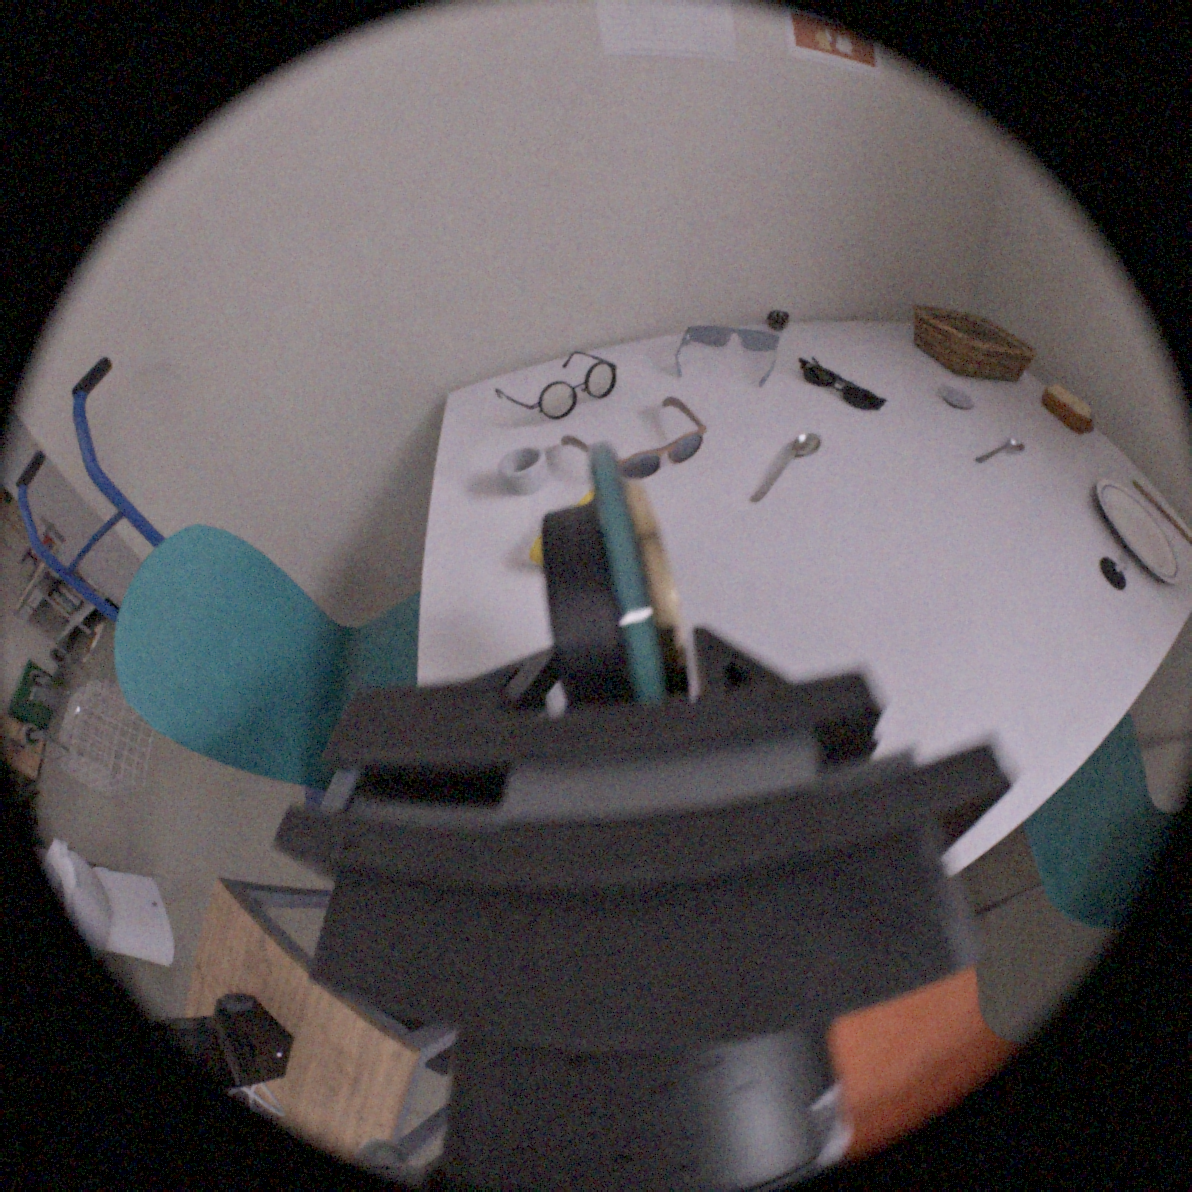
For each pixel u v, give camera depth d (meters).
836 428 0.415
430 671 0.314
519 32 0.188
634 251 0.516
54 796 0.998
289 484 0.685
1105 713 0.168
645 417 0.473
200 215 0.240
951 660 0.241
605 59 0.242
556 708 0.094
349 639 0.714
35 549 0.275
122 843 0.857
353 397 0.600
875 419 0.419
